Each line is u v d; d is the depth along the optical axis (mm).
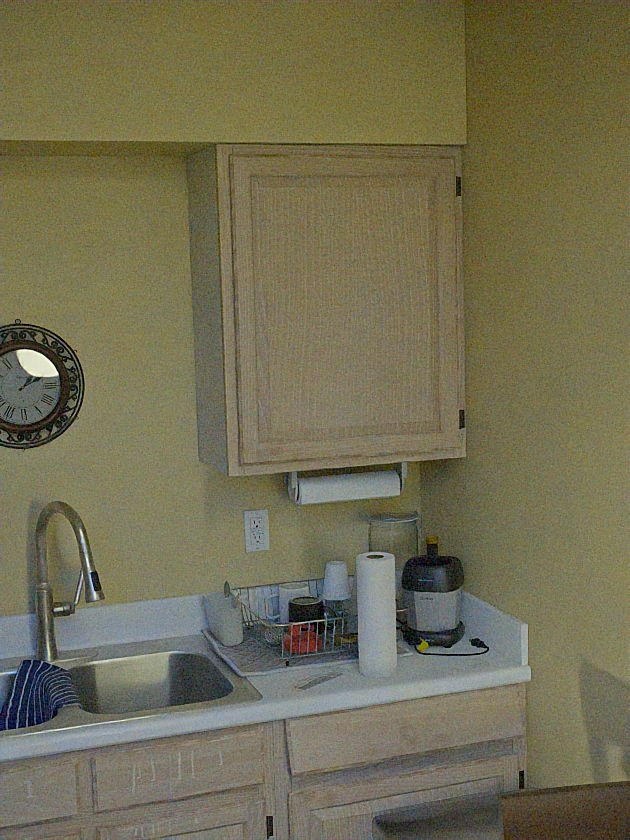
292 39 2881
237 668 2925
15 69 2679
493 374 3006
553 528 2779
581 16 2532
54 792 2566
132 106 2772
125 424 3176
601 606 2608
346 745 2758
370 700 2784
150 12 2765
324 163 2946
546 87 2682
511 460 2948
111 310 3135
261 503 3321
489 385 3030
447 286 3086
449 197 3064
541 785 2911
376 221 3006
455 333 3106
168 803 2673
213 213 2941
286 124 2896
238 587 3276
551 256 2709
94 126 2748
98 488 3169
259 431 2971
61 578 3159
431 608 3071
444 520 3333
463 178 3090
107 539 3190
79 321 3111
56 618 3143
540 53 2696
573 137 2592
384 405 3061
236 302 2910
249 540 3315
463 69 3033
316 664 2954
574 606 2714
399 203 3022
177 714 2660
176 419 3220
